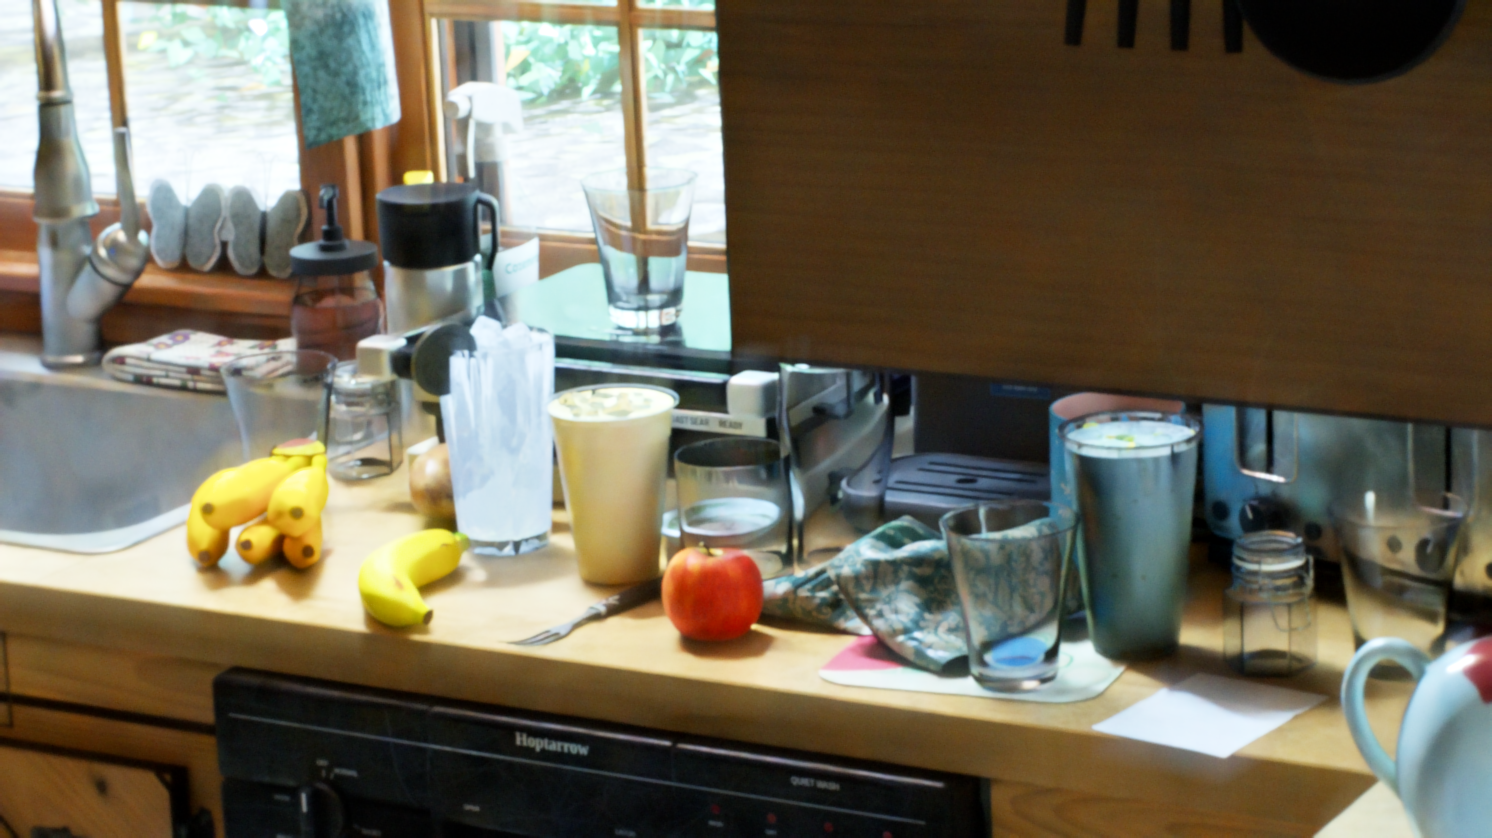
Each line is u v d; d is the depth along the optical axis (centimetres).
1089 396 296.5
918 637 276.4
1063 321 125.8
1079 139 124.1
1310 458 284.8
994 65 124.9
